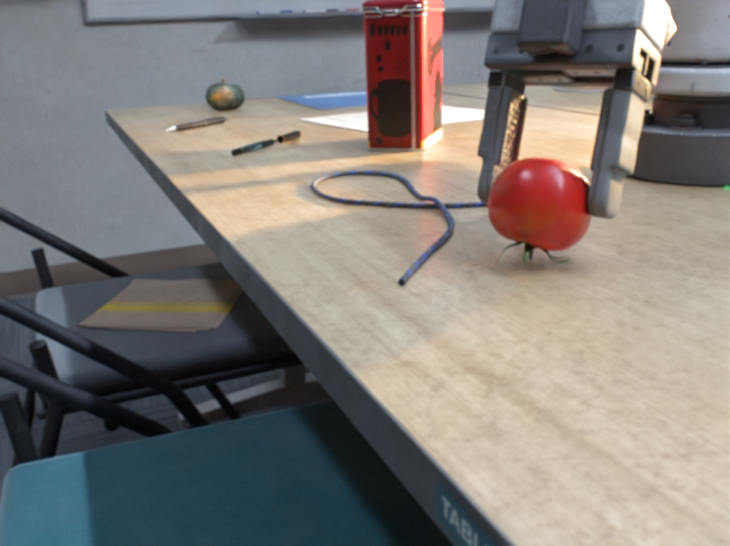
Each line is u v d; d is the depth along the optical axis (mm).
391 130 880
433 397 303
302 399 1662
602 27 419
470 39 3044
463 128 1053
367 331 371
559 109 1236
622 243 498
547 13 416
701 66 638
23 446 771
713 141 634
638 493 238
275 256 497
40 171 2541
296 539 632
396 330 371
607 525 223
